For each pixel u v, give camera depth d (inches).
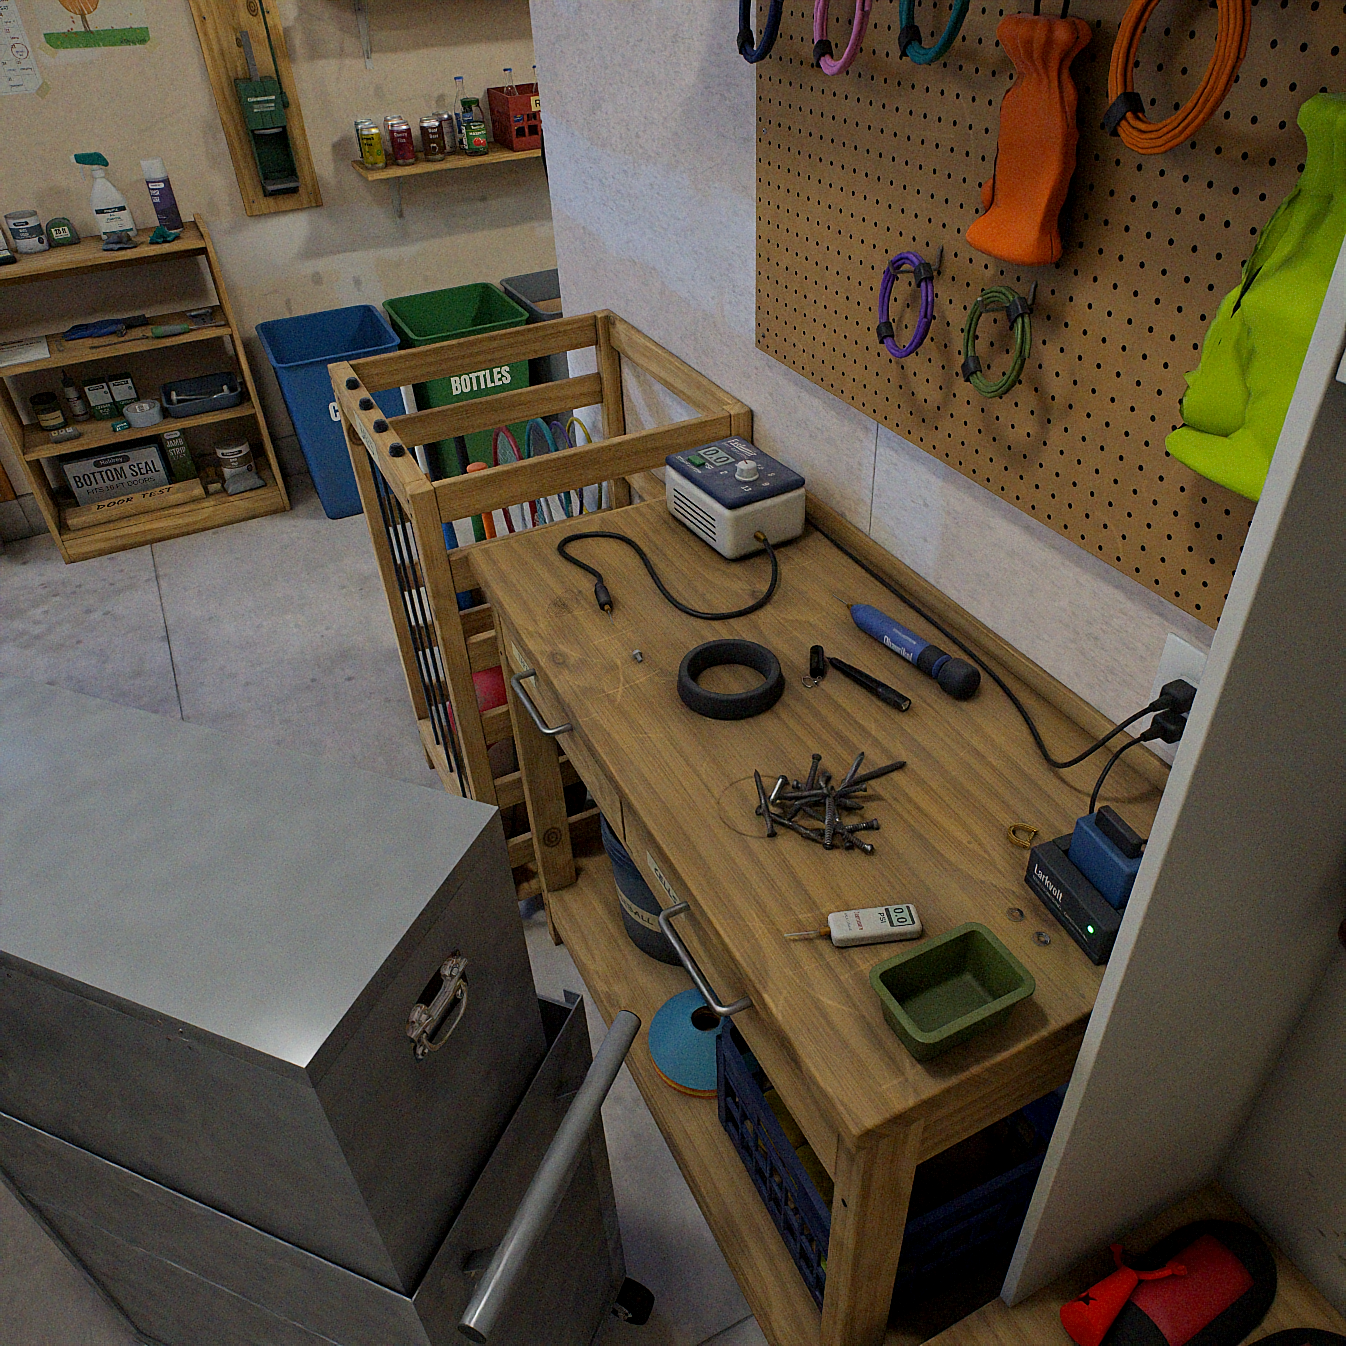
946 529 53.73
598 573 59.93
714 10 58.66
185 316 132.88
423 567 64.59
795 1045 36.01
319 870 33.11
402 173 130.22
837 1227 40.30
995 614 52.19
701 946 45.91
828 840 42.63
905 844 43.03
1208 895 31.01
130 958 30.68
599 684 52.36
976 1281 56.87
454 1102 36.30
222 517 140.54
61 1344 62.10
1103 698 47.01
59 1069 35.80
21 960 30.97
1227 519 37.25
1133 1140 40.43
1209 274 35.00
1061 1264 45.25
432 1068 34.29
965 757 47.02
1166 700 41.31
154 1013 29.39
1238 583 23.51
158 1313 53.49
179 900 32.37
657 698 51.28
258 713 108.90
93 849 34.26
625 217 77.64
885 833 43.56
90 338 127.75
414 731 105.53
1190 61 33.36
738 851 43.11
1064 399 42.54
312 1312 41.78
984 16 40.33
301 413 131.10
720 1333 61.16
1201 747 25.97
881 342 49.33
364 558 133.03
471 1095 37.46
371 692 110.92
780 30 52.27
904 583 57.86
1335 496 22.56
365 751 103.42
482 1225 39.92
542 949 83.46
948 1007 36.69
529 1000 40.65
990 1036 35.90
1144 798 44.53
